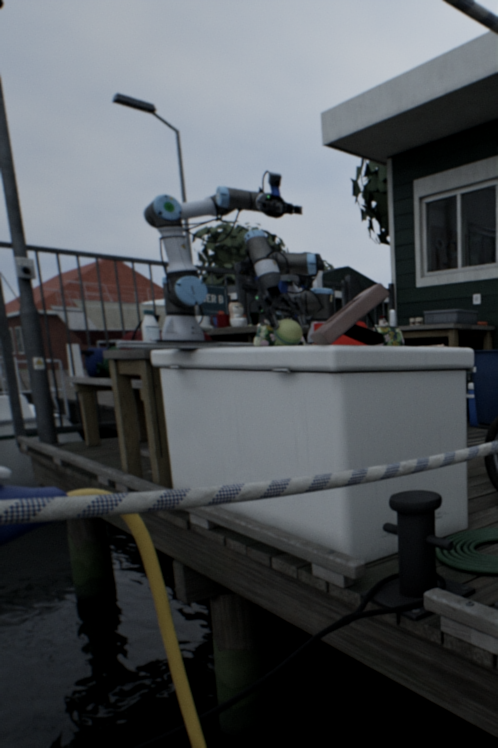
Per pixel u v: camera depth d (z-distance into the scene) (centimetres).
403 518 127.8
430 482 171.1
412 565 129.3
